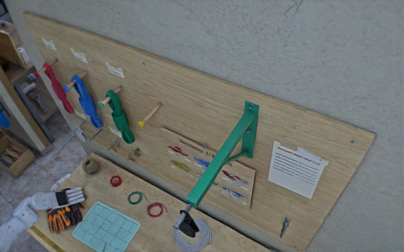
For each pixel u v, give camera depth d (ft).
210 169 2.333
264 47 2.255
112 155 5.911
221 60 2.579
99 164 5.984
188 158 3.993
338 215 3.269
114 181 5.722
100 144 5.628
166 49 2.858
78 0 3.041
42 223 5.235
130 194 5.525
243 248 4.830
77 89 3.935
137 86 3.483
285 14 1.984
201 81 2.812
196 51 2.663
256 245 4.849
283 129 2.679
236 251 4.806
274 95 2.538
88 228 5.148
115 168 5.906
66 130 10.325
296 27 2.007
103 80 3.816
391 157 2.326
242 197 3.908
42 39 3.924
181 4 2.386
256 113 2.693
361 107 2.168
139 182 5.682
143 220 5.206
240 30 2.262
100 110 4.526
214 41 2.472
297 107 2.456
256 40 2.249
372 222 3.030
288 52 2.176
